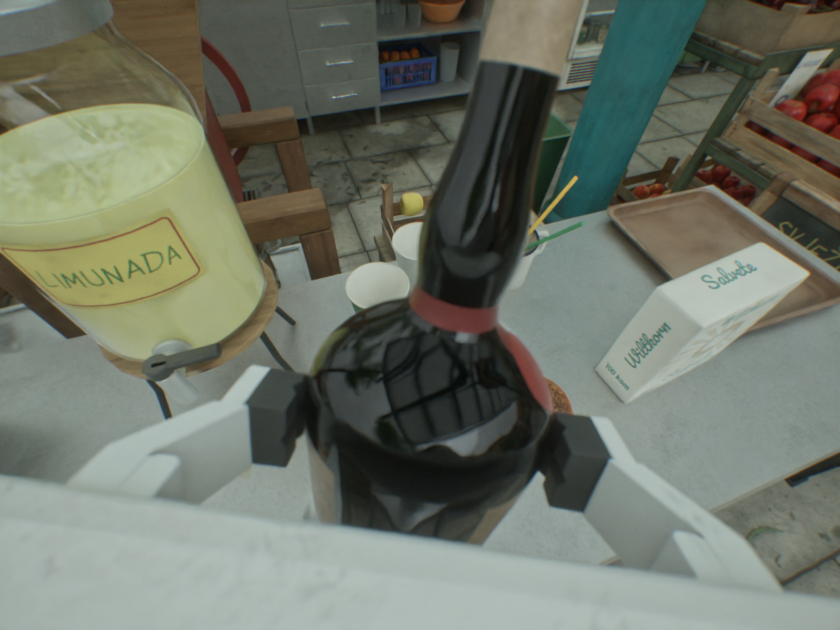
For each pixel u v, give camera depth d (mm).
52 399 474
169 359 287
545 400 86
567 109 2773
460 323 78
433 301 78
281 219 632
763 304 391
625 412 472
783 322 562
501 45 58
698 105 2839
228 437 81
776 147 1054
